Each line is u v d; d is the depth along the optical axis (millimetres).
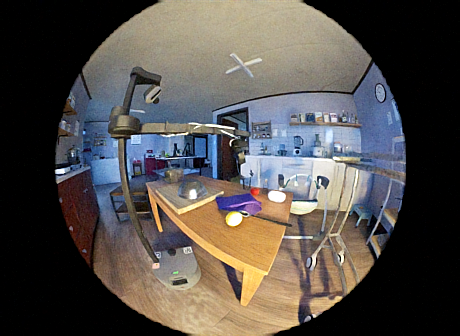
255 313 173
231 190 789
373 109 451
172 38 520
